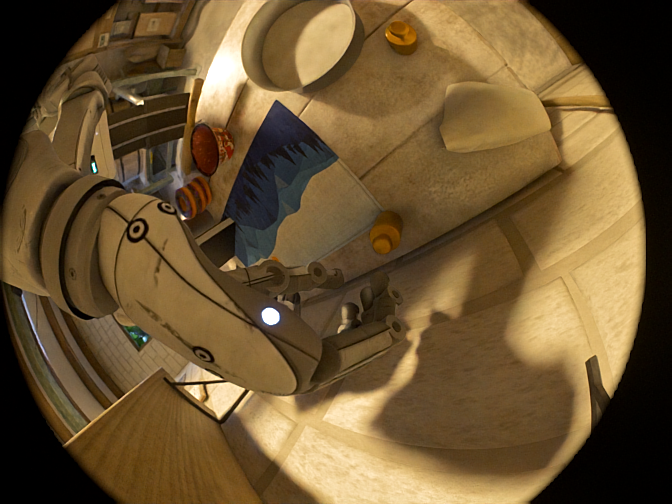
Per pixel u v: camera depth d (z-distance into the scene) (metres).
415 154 0.238
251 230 0.522
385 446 0.098
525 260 0.125
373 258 0.383
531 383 0.052
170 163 1.936
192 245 0.055
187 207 0.462
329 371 0.060
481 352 0.107
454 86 0.145
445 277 0.220
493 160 0.179
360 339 0.076
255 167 0.389
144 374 1.673
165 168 1.959
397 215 0.298
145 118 0.428
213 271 0.057
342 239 0.392
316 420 0.172
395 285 0.304
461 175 0.218
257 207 0.458
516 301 0.108
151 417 0.092
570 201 0.086
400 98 0.199
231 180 0.451
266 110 0.297
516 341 0.085
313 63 0.208
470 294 0.165
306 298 0.576
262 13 0.134
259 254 0.569
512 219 0.174
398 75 0.178
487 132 0.114
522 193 0.177
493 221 0.205
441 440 0.072
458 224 0.257
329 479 0.087
